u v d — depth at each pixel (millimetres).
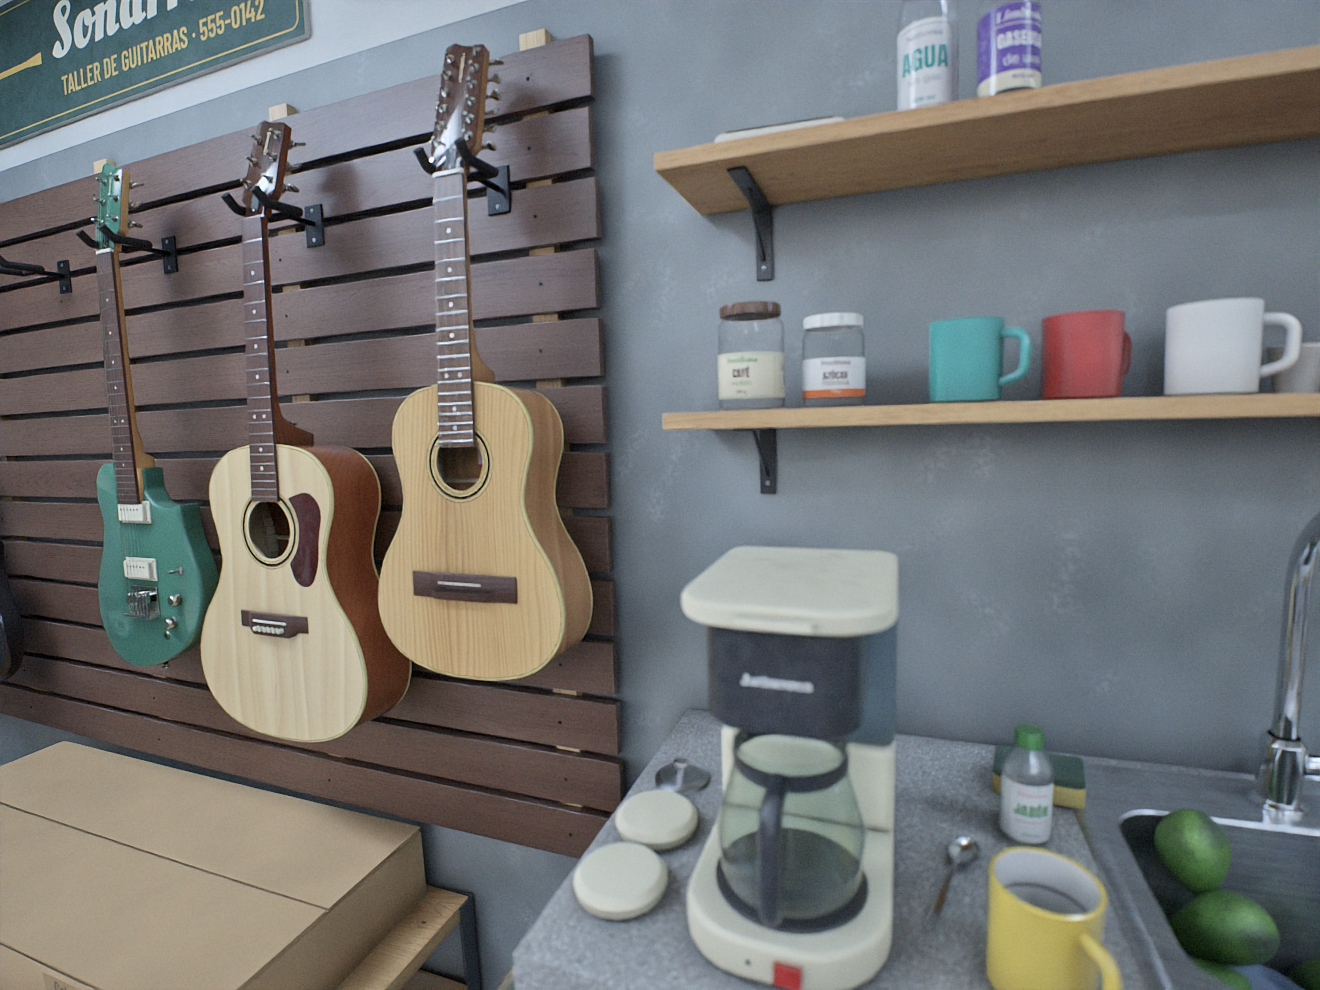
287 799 1291
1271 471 726
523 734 1087
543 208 961
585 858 638
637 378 982
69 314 1383
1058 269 777
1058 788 718
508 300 1000
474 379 887
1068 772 730
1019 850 522
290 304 1155
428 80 1004
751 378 781
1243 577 747
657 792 747
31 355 1450
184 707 1399
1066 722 832
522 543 874
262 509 1167
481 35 1005
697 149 723
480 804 1138
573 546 940
